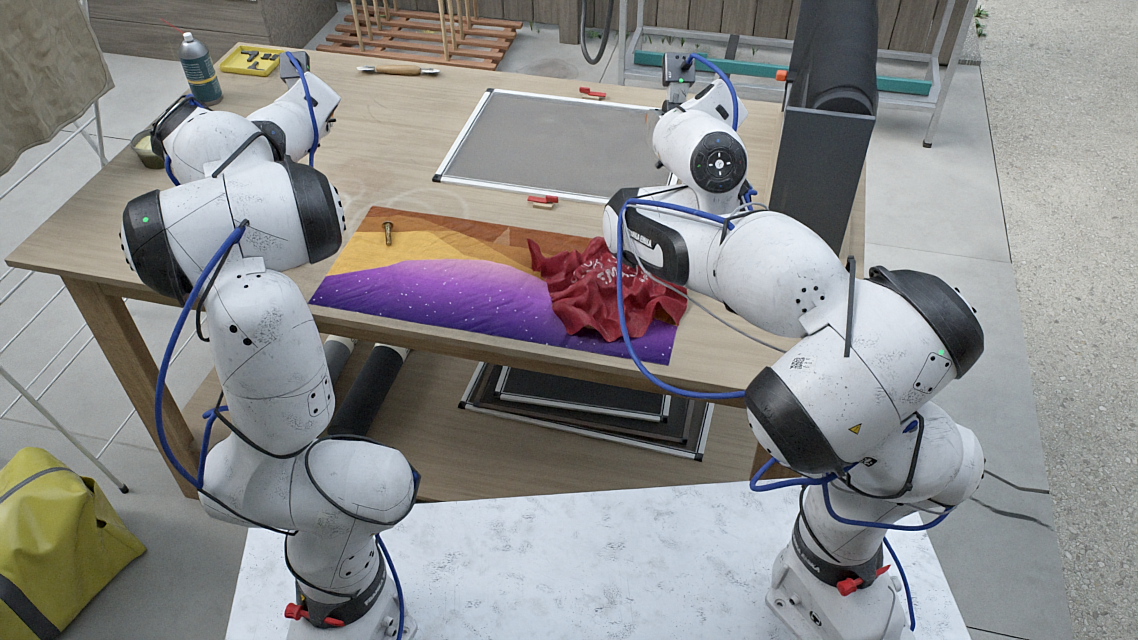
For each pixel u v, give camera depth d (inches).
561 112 79.62
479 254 65.54
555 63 154.68
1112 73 148.86
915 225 120.72
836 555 45.96
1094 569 83.38
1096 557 84.28
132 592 83.44
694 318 60.37
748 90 134.91
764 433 30.52
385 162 74.44
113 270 65.06
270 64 86.60
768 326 31.80
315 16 162.83
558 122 78.43
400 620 48.09
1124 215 121.47
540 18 161.79
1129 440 94.08
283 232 34.94
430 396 88.08
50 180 131.97
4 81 69.71
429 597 51.56
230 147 36.45
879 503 42.44
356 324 60.99
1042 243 117.52
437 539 54.32
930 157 132.20
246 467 38.08
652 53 137.49
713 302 61.47
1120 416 96.42
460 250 65.91
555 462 82.04
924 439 31.01
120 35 156.72
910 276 30.28
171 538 87.57
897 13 145.85
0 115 70.17
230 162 35.74
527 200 69.59
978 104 142.60
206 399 88.32
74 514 76.33
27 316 110.88
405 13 162.77
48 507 75.75
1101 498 88.98
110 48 159.37
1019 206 123.32
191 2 148.04
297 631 46.51
